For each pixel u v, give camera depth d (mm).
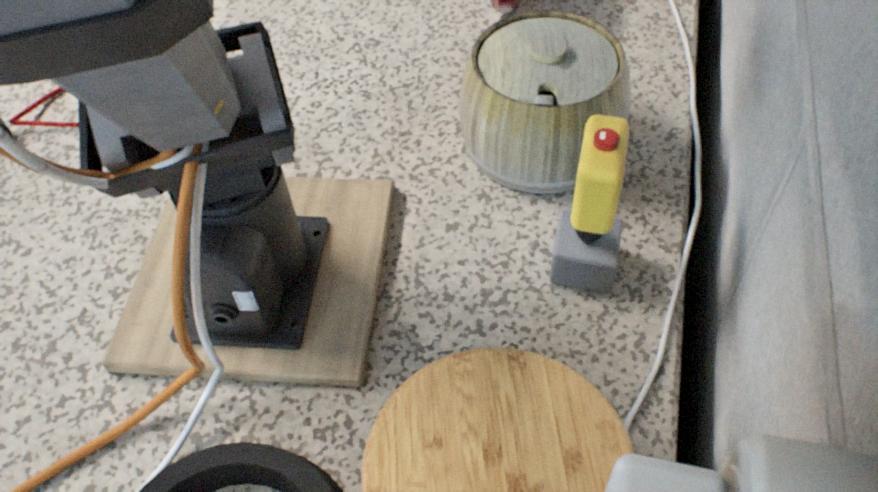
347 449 419
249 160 381
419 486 340
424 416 361
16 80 182
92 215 536
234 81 337
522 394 366
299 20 668
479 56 509
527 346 455
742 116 512
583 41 509
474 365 377
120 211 537
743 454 219
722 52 647
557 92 480
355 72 620
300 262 471
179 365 444
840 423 255
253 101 338
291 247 453
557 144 486
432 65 621
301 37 653
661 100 583
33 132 593
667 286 477
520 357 379
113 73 210
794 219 349
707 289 537
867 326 245
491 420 358
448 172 546
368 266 483
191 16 185
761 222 410
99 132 328
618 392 433
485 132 502
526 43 508
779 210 377
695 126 560
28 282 501
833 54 330
